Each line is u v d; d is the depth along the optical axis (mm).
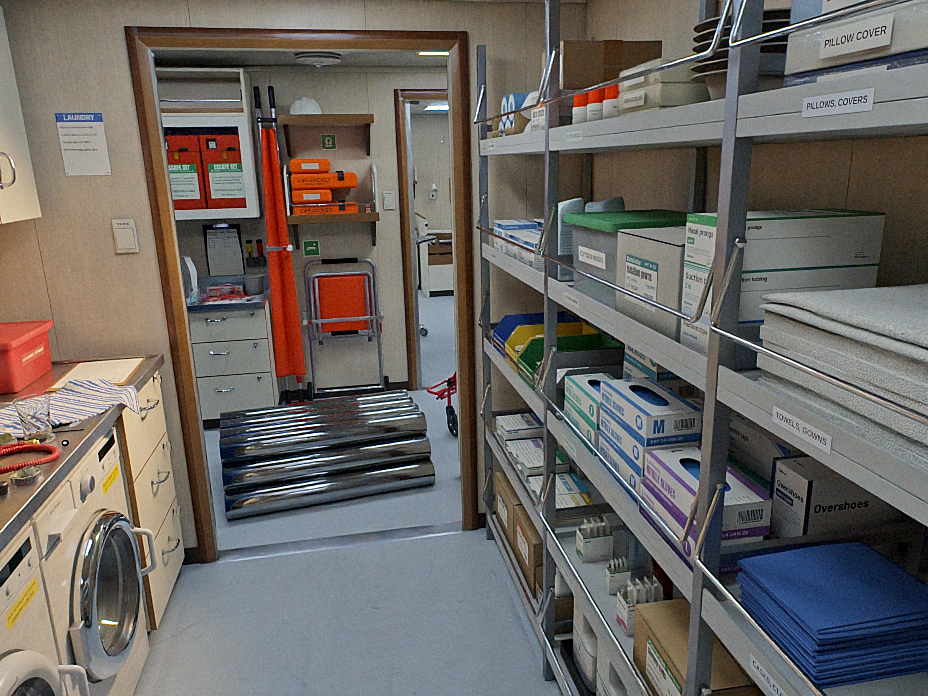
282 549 2945
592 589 1802
